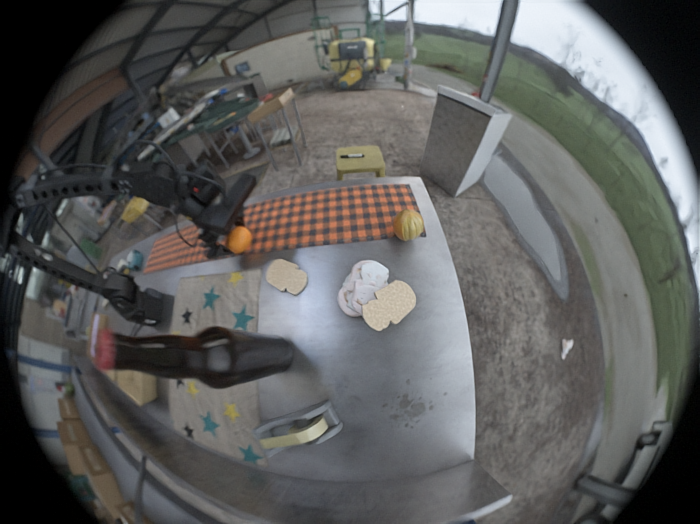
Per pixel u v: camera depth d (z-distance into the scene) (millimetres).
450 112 937
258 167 2008
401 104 2781
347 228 395
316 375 286
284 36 2843
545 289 1134
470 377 260
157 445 131
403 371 280
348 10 4158
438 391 259
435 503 112
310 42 3360
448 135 1120
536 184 1709
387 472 202
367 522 97
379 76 4714
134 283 260
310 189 457
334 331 315
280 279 349
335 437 238
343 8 3946
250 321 328
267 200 455
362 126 2272
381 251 369
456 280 334
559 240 1320
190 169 2526
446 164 1364
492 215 1474
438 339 295
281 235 401
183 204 225
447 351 285
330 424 232
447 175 1445
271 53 3476
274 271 357
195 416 240
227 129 3228
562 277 1150
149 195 157
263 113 1181
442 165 1410
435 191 1609
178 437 200
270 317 330
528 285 1172
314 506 128
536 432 656
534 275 1199
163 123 1731
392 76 4750
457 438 215
